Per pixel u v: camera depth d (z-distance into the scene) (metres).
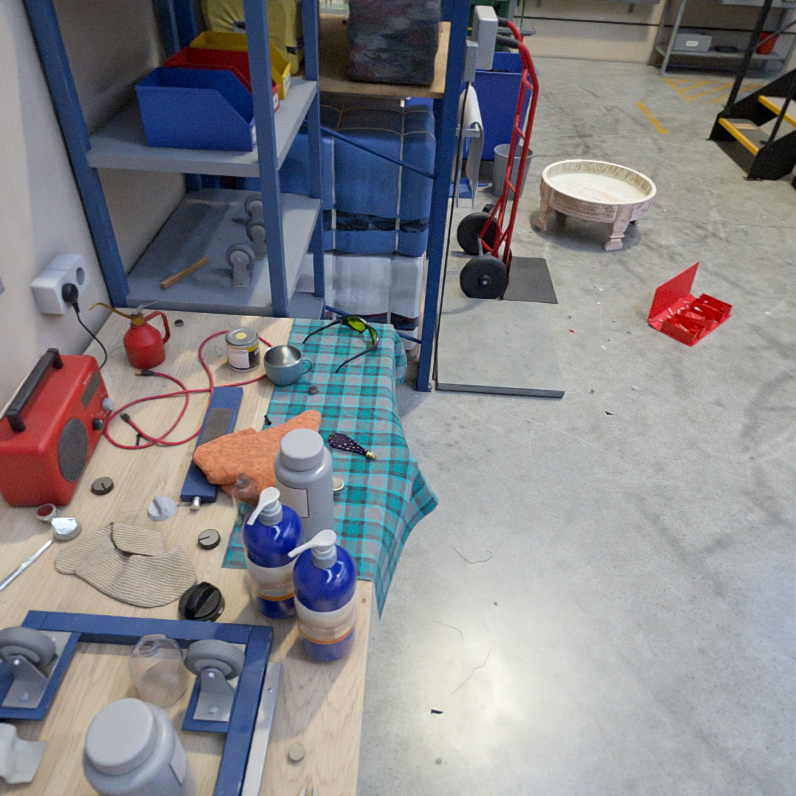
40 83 1.232
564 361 2.986
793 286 3.634
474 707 1.749
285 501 0.981
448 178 2.140
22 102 1.179
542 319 3.162
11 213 1.168
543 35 7.497
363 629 0.949
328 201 2.320
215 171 1.346
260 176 1.347
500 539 2.186
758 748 1.700
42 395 1.092
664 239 4.022
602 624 1.958
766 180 4.883
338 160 2.211
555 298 3.411
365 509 1.120
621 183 4.151
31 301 1.248
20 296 1.211
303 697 0.869
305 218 1.954
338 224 2.380
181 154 1.353
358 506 1.125
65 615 0.913
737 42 7.450
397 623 1.930
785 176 4.967
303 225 1.917
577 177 4.208
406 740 1.676
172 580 0.988
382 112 2.412
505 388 2.748
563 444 2.558
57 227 1.325
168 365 1.407
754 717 1.762
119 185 1.596
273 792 0.780
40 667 0.852
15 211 1.179
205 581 0.961
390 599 1.991
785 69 7.116
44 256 1.284
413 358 2.731
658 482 2.423
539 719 1.732
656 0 7.043
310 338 1.507
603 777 1.629
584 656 1.876
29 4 1.155
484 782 1.608
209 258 1.739
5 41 1.119
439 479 2.384
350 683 0.887
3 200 1.142
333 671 0.899
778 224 4.274
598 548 2.175
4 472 1.025
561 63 7.462
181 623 0.912
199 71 1.411
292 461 0.931
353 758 0.814
